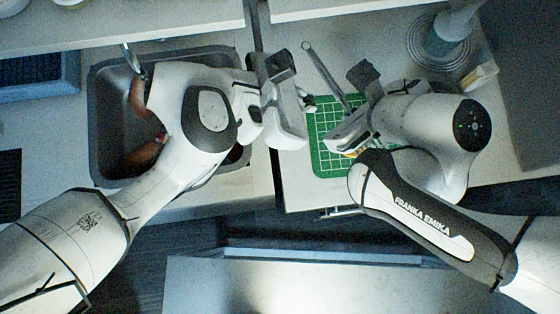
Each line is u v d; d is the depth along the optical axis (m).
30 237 0.342
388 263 1.708
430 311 0.879
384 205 0.471
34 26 0.545
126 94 1.112
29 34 0.542
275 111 0.616
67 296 0.351
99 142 0.932
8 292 0.315
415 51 0.958
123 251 0.412
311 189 0.887
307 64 0.959
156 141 0.957
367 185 0.490
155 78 0.519
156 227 1.758
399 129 0.553
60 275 0.343
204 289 0.897
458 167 0.487
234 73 0.588
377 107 0.603
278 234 1.743
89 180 0.899
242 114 0.589
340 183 0.889
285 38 0.976
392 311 0.880
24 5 0.546
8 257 0.327
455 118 0.459
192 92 0.519
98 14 0.548
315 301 0.887
